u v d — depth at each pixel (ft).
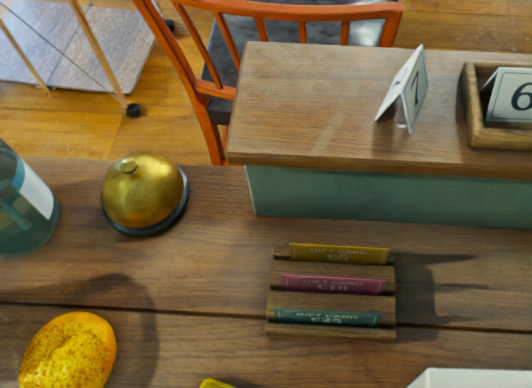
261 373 1.422
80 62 5.519
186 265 1.595
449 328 1.503
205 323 1.496
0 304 1.522
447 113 1.378
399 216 1.641
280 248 1.551
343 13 2.520
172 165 1.671
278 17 2.566
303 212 1.654
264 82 1.432
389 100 1.302
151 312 1.516
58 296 1.535
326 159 1.296
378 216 1.650
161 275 1.576
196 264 1.597
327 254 1.490
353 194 1.530
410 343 1.472
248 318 1.507
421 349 1.463
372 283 1.403
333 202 1.582
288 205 1.616
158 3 5.892
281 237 1.651
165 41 3.134
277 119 1.359
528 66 1.386
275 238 1.649
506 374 1.122
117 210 1.560
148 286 1.556
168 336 1.474
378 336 1.410
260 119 1.358
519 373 1.124
